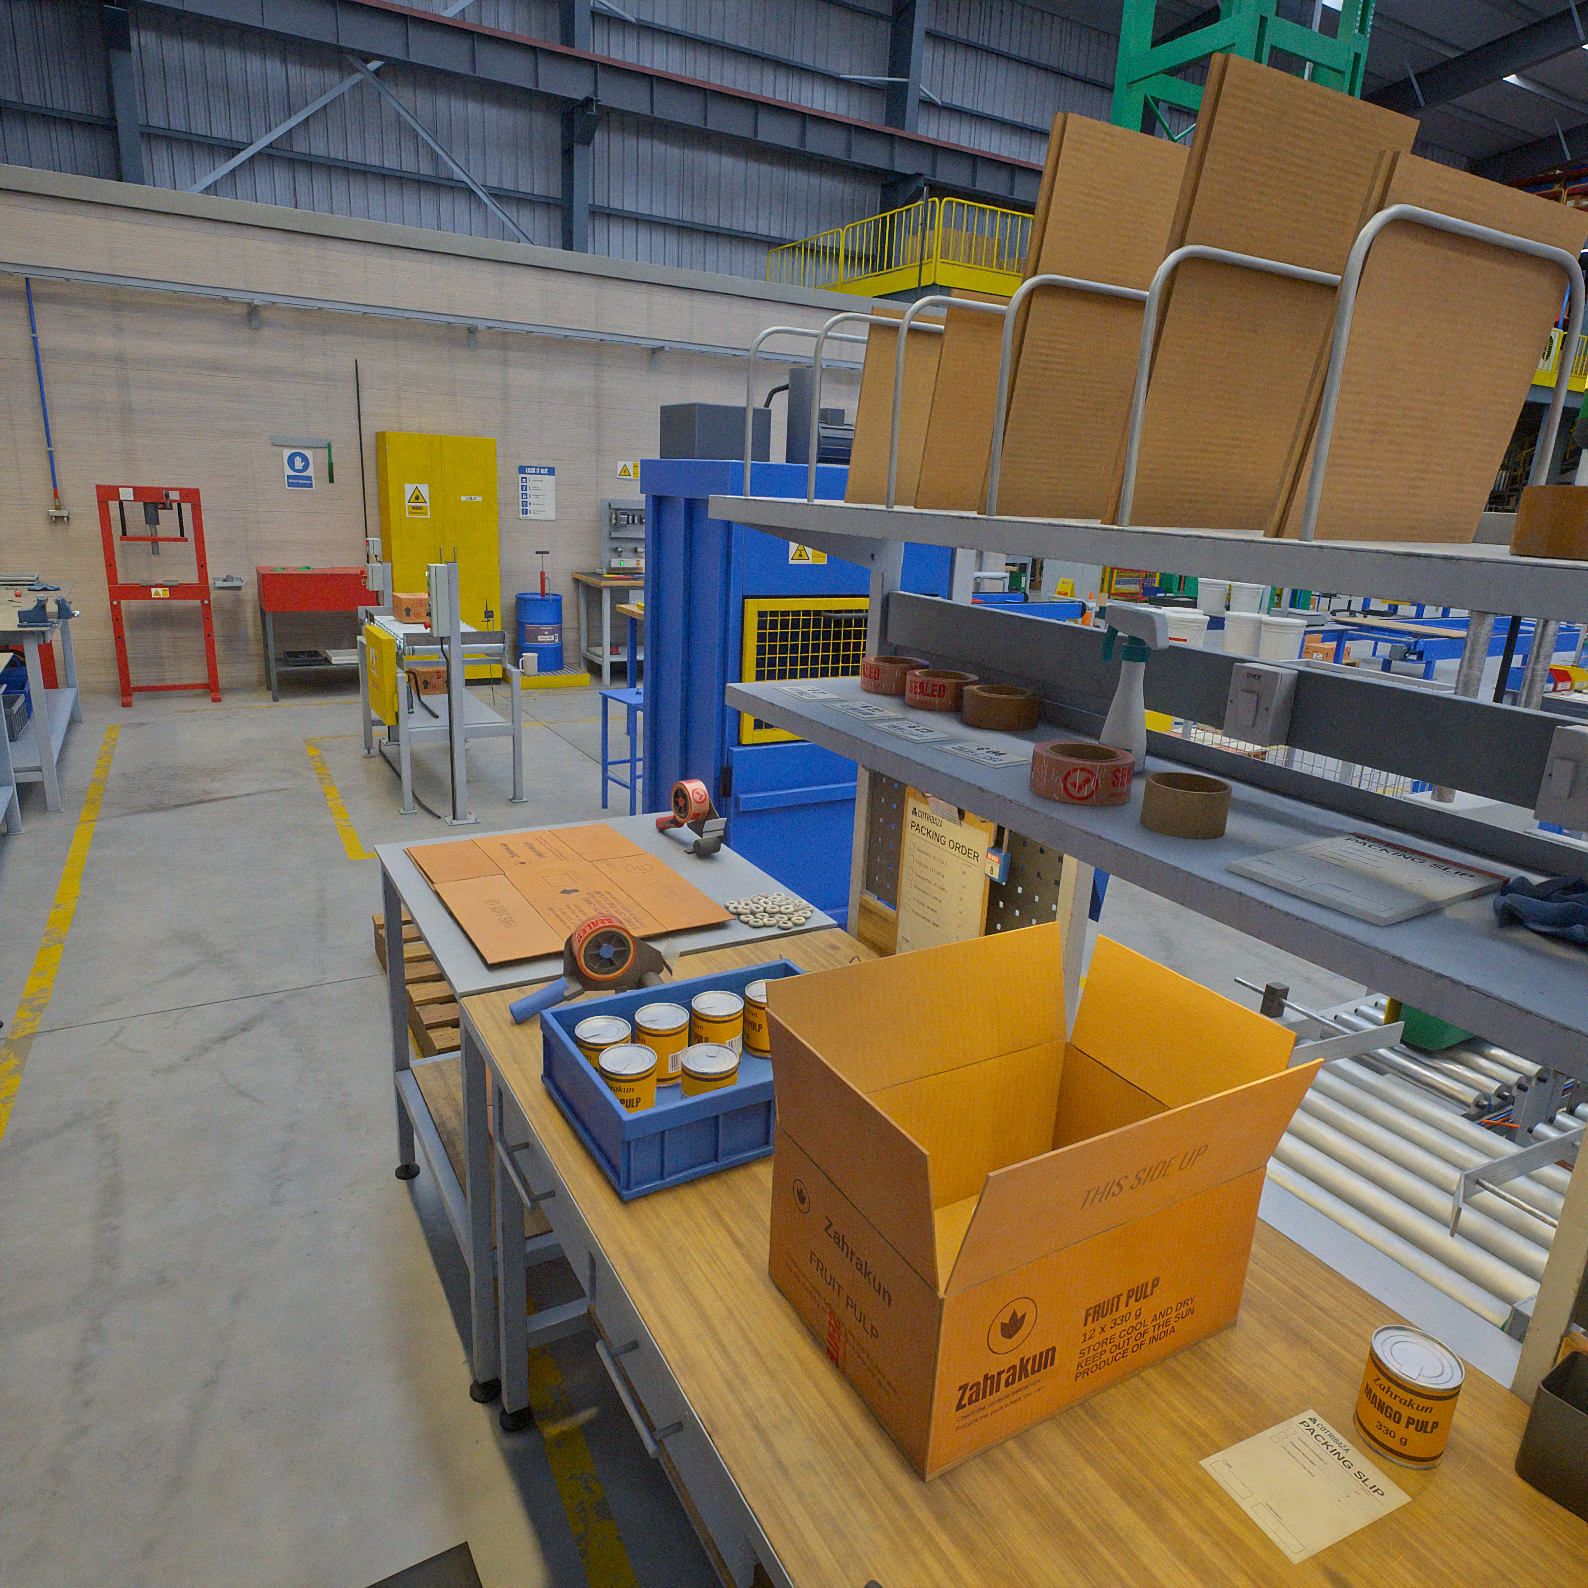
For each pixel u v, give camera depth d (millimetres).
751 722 3447
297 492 7959
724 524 3286
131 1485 1822
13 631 4830
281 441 7815
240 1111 2875
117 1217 2456
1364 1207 1394
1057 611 8401
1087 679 1501
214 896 4262
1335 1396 1056
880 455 1542
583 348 8706
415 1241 2427
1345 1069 1758
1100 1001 1281
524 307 8403
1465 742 1068
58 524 7296
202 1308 2207
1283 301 1037
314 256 7624
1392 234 809
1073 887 1541
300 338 7712
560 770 6303
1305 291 1046
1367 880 963
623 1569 1723
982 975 1257
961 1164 1287
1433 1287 1212
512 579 8908
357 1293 2267
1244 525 1141
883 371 1490
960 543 1162
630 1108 1379
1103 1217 960
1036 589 19831
